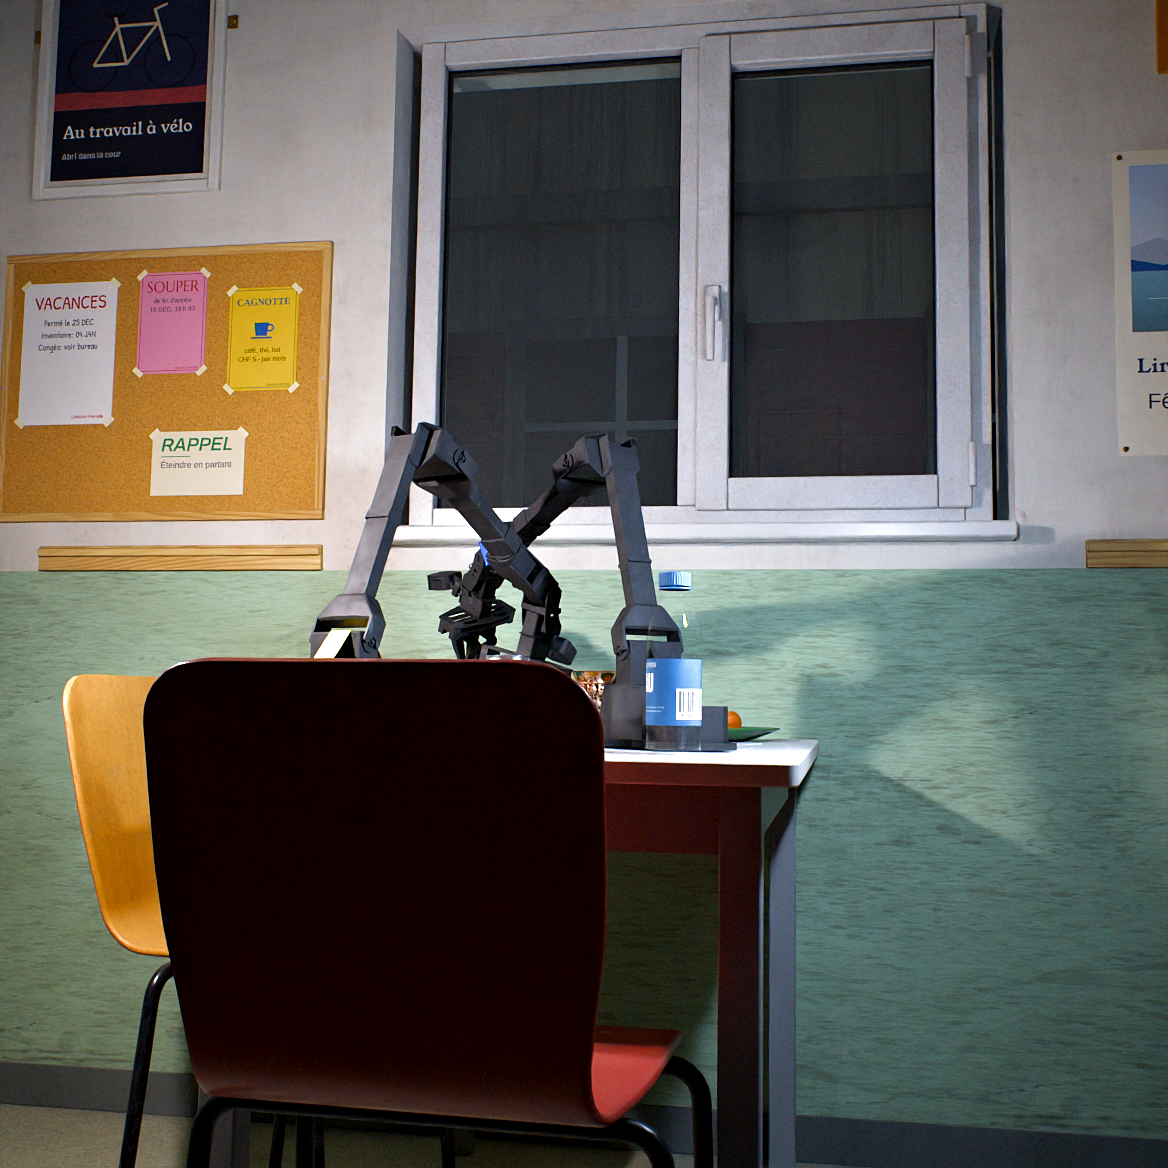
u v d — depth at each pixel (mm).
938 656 2466
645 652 1842
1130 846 2377
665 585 1585
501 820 1093
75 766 1954
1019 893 2402
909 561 2492
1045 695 2427
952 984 2407
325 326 2723
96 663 2756
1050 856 2399
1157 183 2477
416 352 2769
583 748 1071
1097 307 2476
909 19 2655
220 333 2768
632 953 2511
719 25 2723
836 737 2484
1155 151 2483
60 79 2891
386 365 2708
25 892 2735
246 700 1124
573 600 2595
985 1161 2363
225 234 2798
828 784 2478
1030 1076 2370
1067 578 2439
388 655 2649
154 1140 2484
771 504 2589
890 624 2486
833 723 2487
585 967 1093
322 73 2795
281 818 1133
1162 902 2359
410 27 2771
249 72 2824
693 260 2685
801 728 2496
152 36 2862
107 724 2048
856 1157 2401
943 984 2410
